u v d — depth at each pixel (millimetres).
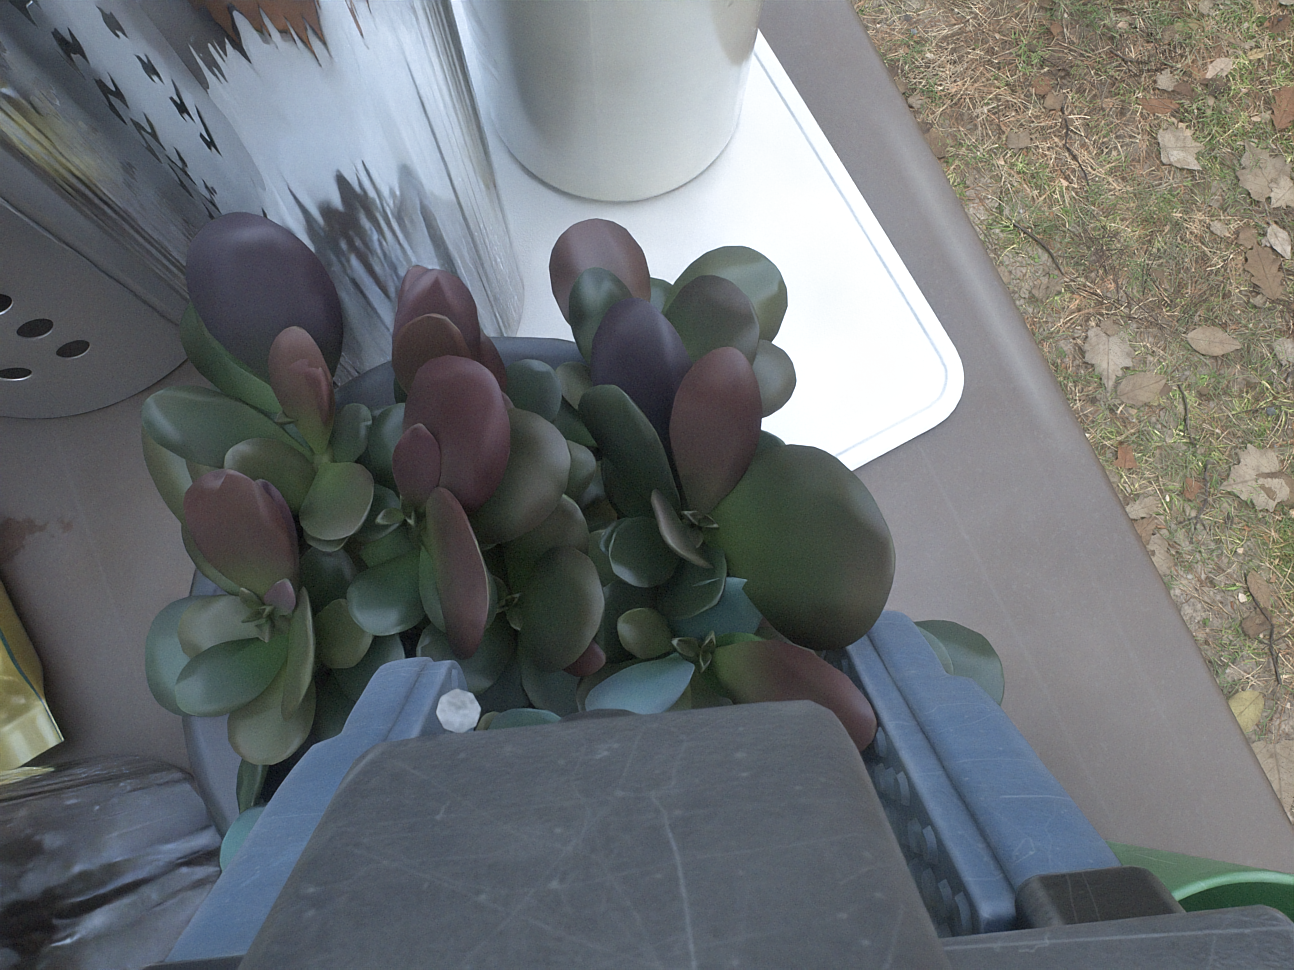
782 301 160
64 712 256
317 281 129
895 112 299
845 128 297
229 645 153
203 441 140
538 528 143
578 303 152
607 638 135
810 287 284
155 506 267
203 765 164
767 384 159
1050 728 263
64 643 259
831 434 275
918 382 279
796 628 110
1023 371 283
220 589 169
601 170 264
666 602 129
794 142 293
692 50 219
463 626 127
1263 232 1241
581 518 139
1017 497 276
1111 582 272
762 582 116
